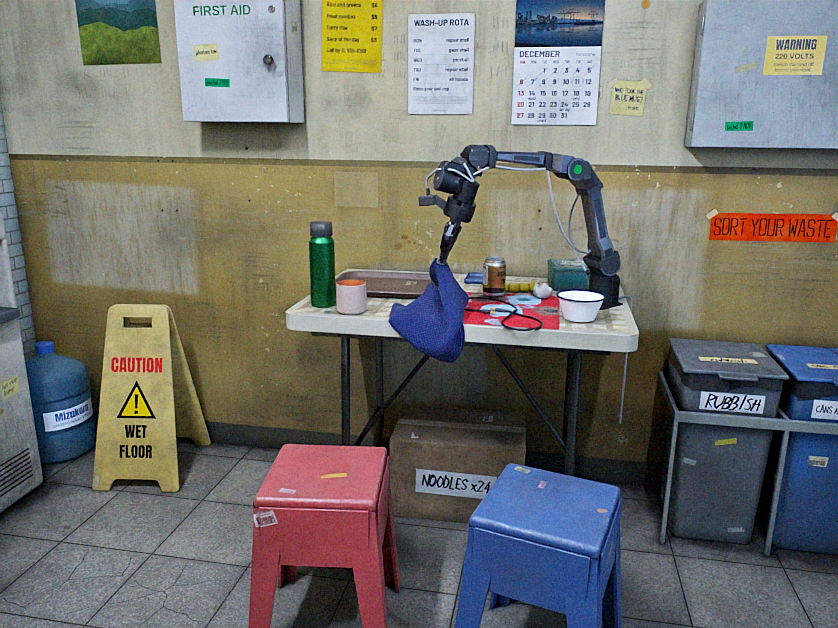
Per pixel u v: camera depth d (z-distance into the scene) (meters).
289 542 1.512
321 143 2.304
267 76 2.127
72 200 2.537
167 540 2.065
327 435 2.586
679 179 2.118
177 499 2.288
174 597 1.819
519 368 2.375
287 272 2.448
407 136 2.243
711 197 2.114
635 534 2.113
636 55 2.052
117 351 2.334
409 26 2.150
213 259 2.490
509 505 1.472
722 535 2.065
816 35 1.850
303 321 1.813
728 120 1.945
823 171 2.037
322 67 2.237
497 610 1.780
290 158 2.338
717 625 1.732
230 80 2.152
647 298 2.230
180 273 2.530
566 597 1.371
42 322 2.701
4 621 1.727
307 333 2.494
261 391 2.593
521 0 2.069
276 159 2.348
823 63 1.864
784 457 1.929
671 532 2.112
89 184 2.507
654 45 2.036
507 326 1.698
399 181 2.286
